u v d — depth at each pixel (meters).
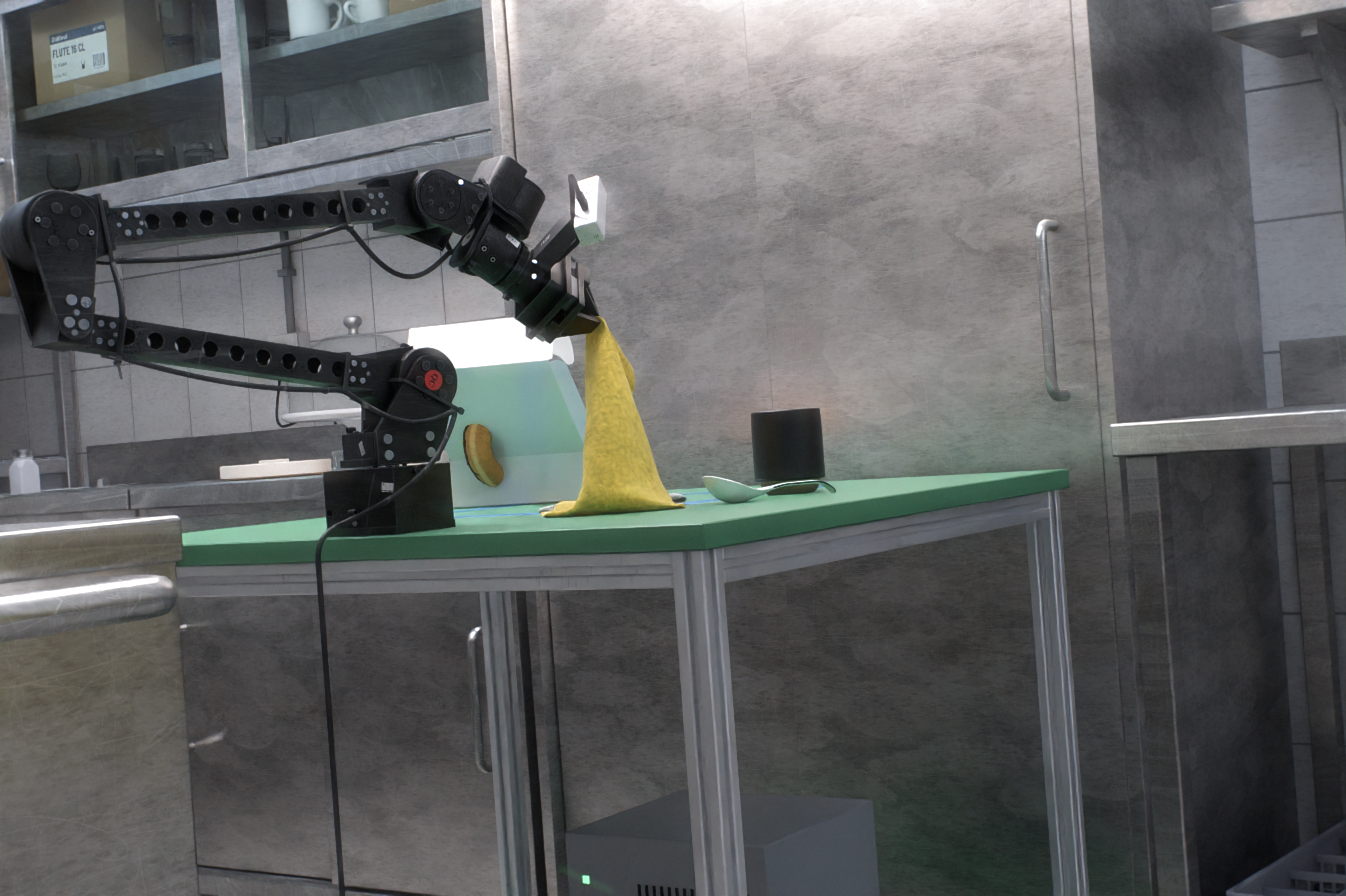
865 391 2.600
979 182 2.487
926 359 2.544
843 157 2.604
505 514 2.156
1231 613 2.691
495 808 2.784
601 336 2.032
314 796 3.301
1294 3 2.533
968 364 2.508
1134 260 2.468
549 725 2.961
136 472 4.391
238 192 3.655
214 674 3.438
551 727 2.965
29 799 1.105
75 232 1.668
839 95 2.604
